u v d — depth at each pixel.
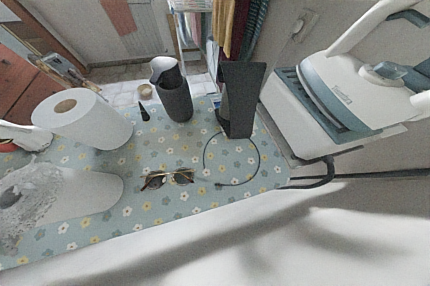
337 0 0.292
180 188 0.221
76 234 0.178
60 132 0.163
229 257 0.173
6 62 0.668
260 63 0.164
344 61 0.170
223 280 0.134
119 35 1.481
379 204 0.193
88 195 0.148
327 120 0.189
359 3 0.258
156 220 0.196
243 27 0.490
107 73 1.761
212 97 0.345
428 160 0.220
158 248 0.274
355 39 0.158
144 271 0.193
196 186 0.224
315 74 0.204
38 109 0.166
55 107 0.170
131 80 1.703
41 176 0.111
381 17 0.133
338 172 0.390
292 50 0.450
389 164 0.273
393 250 0.109
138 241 0.365
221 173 0.239
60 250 0.170
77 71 1.112
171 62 0.171
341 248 0.130
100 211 0.185
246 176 0.238
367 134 0.182
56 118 0.160
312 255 0.133
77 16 1.288
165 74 0.169
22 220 0.095
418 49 0.205
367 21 0.141
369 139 0.201
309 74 0.215
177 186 0.222
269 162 0.256
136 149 0.253
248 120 0.188
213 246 0.218
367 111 0.144
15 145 0.231
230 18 0.437
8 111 0.658
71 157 0.236
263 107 0.356
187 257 0.204
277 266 0.133
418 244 0.107
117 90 1.586
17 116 0.686
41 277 0.271
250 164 0.251
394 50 0.230
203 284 0.136
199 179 0.231
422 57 0.203
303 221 0.215
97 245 0.440
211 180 0.231
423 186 0.205
